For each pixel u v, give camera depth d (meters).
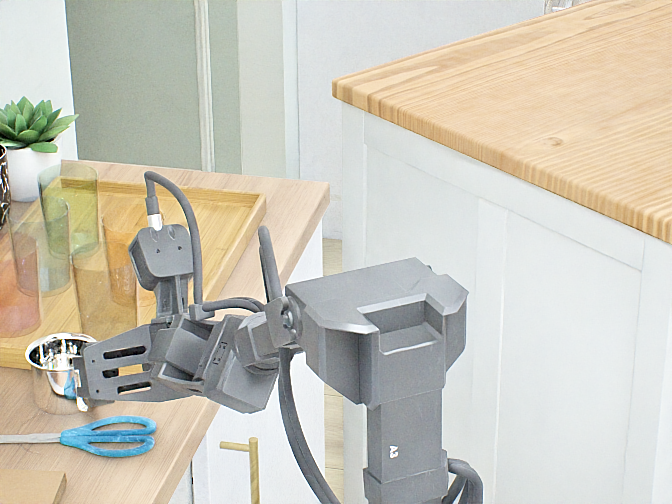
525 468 2.288
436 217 2.276
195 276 1.305
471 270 2.252
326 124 3.789
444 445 2.419
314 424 2.128
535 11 3.560
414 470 0.994
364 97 2.294
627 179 2.028
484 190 2.174
